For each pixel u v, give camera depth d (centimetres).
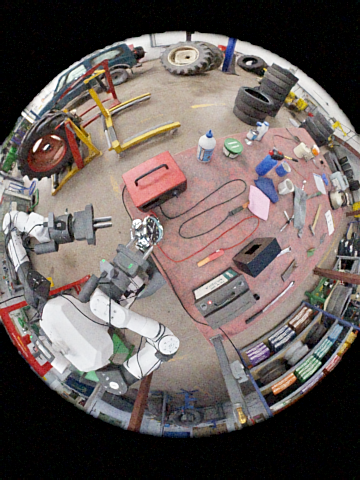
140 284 90.3
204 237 69.8
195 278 69.2
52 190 152.4
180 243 69.7
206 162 71.2
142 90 168.5
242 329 68.0
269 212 70.3
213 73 173.8
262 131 60.6
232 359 151.1
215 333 68.0
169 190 56.7
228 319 49.8
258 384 83.6
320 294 135.0
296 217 67.5
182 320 154.5
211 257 66.9
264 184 69.1
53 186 145.6
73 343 18.9
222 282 57.9
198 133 162.6
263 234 69.9
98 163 161.3
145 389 81.7
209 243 69.2
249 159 71.4
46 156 100.4
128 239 157.7
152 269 139.8
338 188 63.6
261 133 62.8
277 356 90.8
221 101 166.3
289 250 69.6
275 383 46.4
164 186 55.5
